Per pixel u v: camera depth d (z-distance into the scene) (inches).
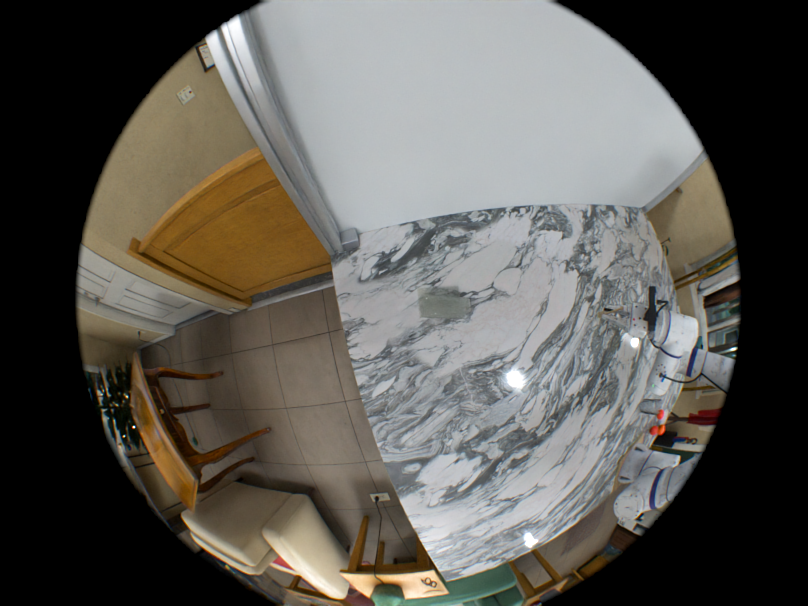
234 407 38.73
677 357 7.66
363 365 17.25
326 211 14.69
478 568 9.34
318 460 37.12
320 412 40.43
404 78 6.40
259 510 18.62
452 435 15.81
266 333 44.34
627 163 12.16
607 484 11.93
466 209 20.75
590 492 12.13
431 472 14.80
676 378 15.38
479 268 19.62
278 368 42.43
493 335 18.08
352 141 9.91
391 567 14.34
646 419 14.29
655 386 10.01
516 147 12.43
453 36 3.77
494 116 9.43
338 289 18.82
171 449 9.78
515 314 18.59
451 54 4.96
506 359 17.55
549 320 18.50
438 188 16.53
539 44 2.99
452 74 6.31
